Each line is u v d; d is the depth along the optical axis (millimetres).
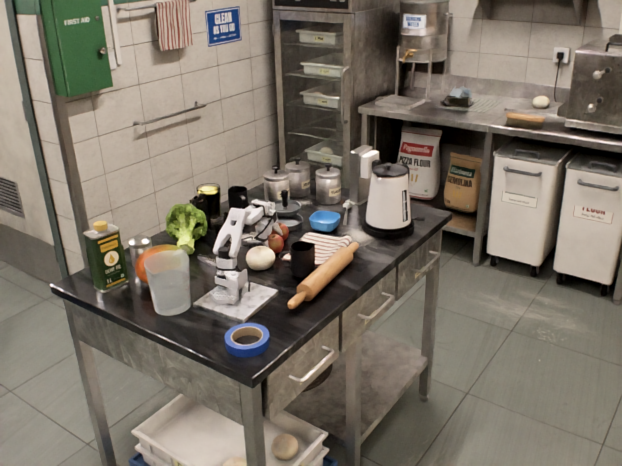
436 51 3694
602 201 3111
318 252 2001
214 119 3784
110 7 2993
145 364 1745
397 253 1993
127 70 3180
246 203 2288
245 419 1555
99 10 2845
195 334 1612
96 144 3132
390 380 2405
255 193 2496
